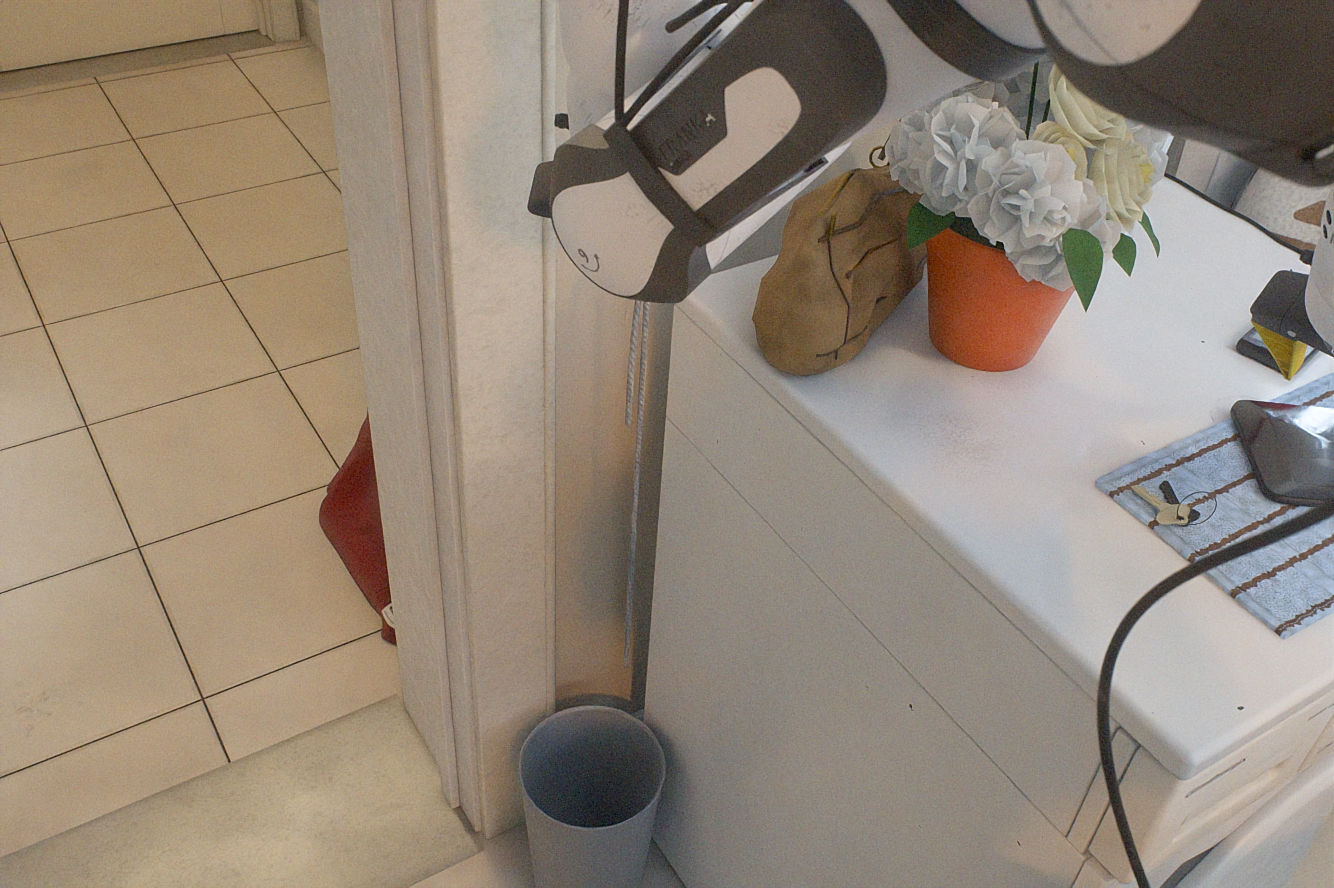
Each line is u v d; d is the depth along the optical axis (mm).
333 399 2392
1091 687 846
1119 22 287
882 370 1082
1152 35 282
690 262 617
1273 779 935
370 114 1147
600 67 686
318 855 1663
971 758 994
